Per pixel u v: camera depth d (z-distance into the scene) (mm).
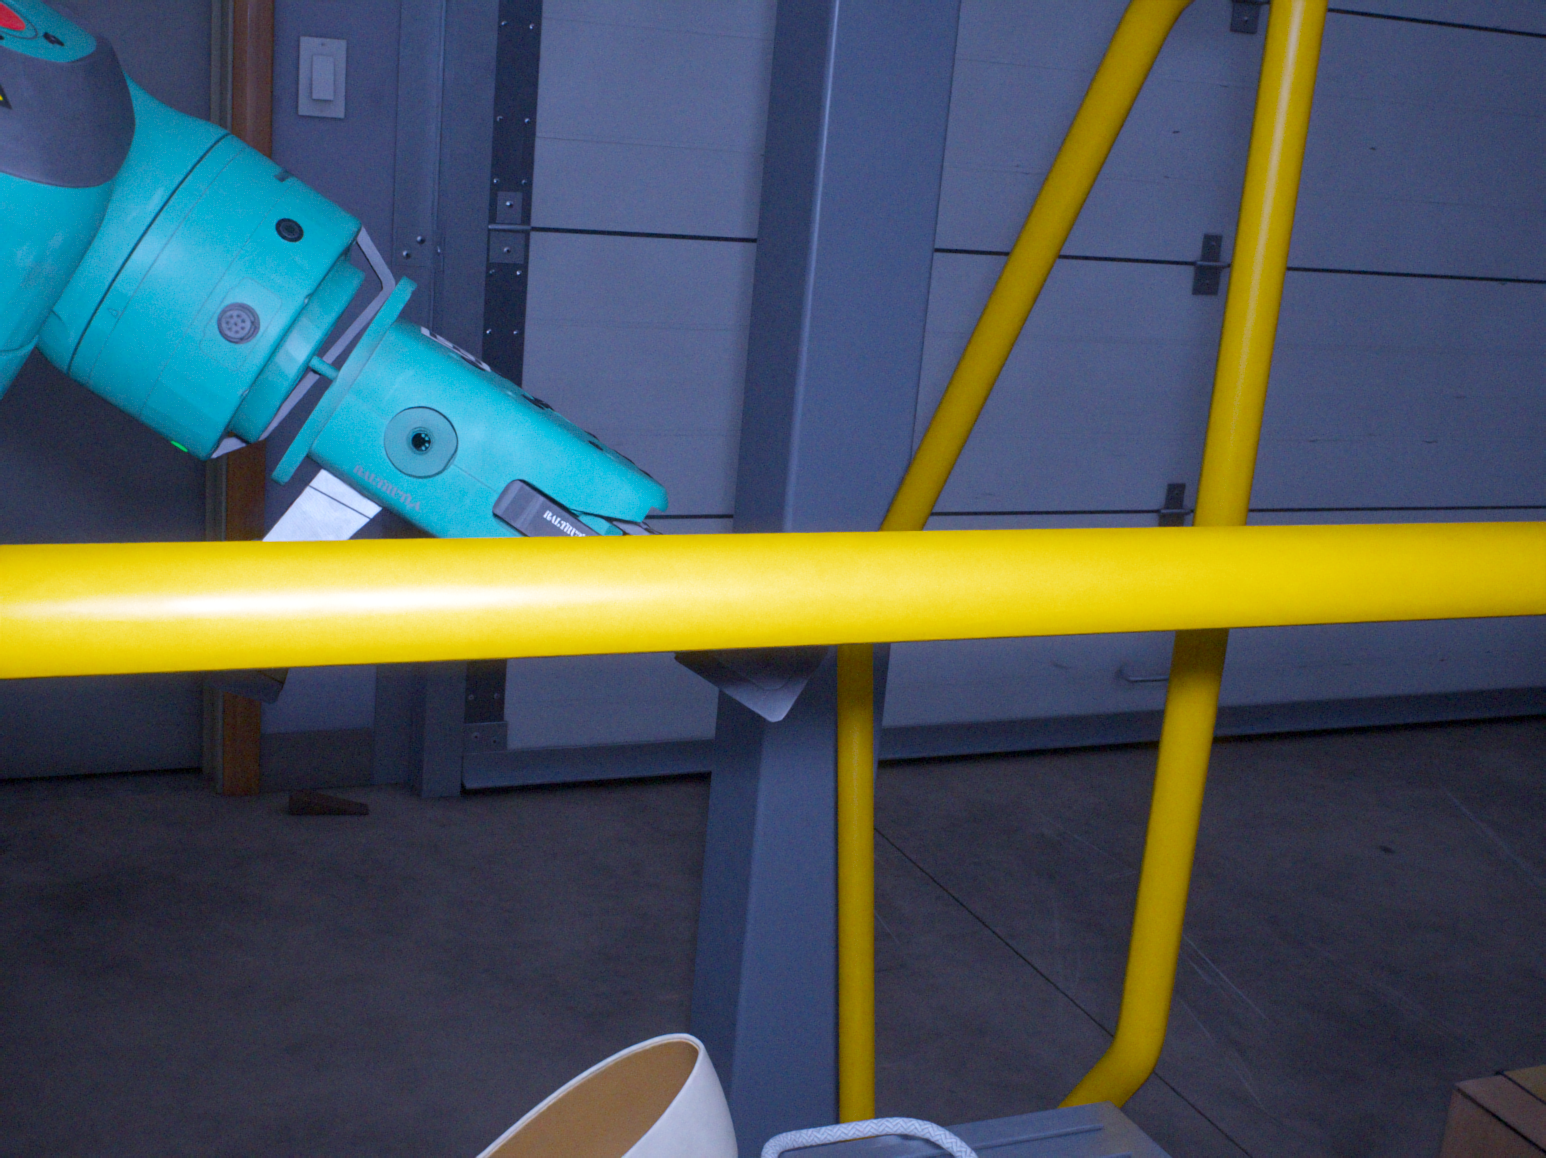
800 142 1323
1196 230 3443
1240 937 2878
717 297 3110
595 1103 716
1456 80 3582
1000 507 3439
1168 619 423
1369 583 440
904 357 1364
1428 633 3940
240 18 2752
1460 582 452
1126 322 3438
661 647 376
